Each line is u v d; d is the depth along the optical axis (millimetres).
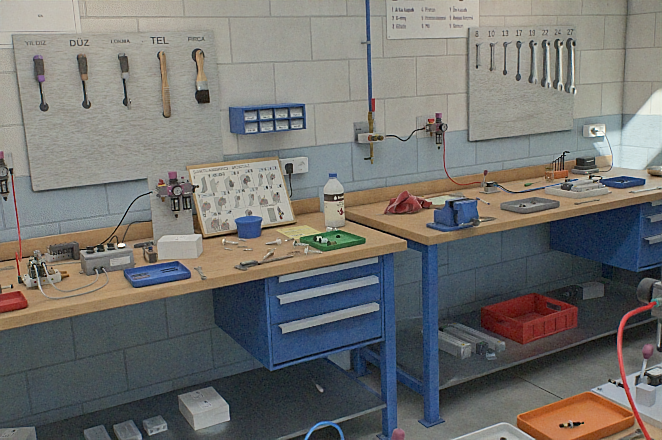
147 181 2995
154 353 3144
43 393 2931
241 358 3368
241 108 2986
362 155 3511
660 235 3675
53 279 2426
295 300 2611
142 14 2867
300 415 2889
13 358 2847
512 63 3873
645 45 4207
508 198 3545
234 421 2863
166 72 2911
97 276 2443
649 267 3694
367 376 3609
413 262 3790
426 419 3120
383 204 3525
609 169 4189
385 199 3603
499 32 3790
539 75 3988
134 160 2935
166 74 2912
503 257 4118
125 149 2908
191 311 3198
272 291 2595
